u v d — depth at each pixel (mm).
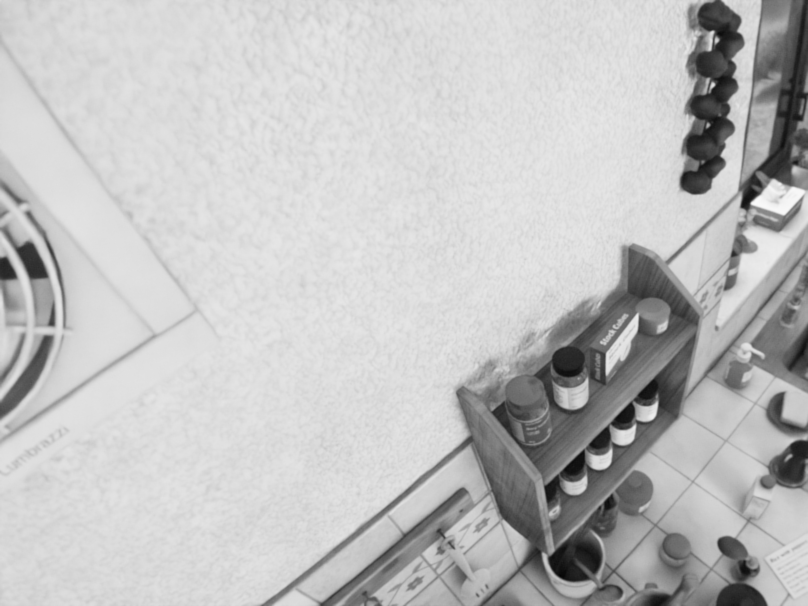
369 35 345
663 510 1074
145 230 315
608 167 591
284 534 542
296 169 360
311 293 418
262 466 474
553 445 594
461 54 397
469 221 489
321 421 493
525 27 423
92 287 288
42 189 242
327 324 443
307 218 385
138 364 320
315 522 565
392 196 423
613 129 566
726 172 825
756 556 931
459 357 583
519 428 568
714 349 1243
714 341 1207
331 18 323
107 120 272
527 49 435
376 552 657
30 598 376
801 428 1083
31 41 231
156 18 263
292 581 589
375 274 450
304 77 332
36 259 478
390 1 341
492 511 824
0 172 233
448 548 688
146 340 321
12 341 301
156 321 315
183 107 295
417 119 403
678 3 535
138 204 305
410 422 585
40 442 299
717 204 860
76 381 305
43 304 315
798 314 1285
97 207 264
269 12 298
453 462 665
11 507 335
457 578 880
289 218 375
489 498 791
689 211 796
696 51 602
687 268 868
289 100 334
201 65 290
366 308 461
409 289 484
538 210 547
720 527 1002
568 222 593
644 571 990
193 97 297
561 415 622
